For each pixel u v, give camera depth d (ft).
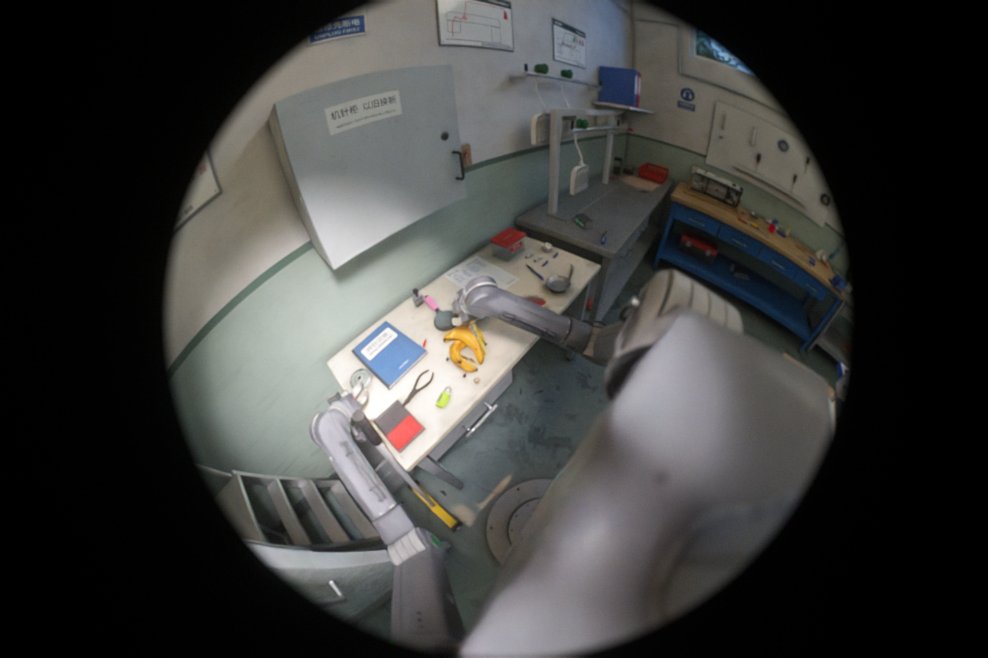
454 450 4.445
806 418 0.264
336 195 1.644
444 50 2.000
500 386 3.085
